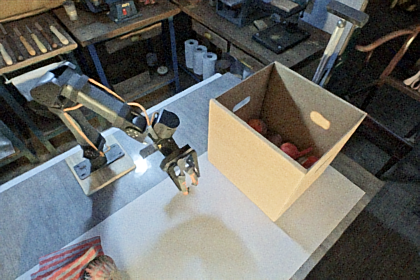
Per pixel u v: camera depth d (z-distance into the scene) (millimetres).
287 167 642
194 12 1782
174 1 1888
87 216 877
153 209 896
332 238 846
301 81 835
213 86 1307
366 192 953
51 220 867
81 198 917
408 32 1658
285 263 796
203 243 828
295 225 870
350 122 777
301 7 1393
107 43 1672
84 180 945
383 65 2784
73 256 774
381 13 3532
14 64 1382
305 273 780
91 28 1625
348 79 2623
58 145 2040
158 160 1023
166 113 729
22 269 773
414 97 1827
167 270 778
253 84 879
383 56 2890
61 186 945
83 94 667
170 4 1849
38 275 743
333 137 854
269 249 820
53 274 734
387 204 1779
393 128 2218
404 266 1534
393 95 2484
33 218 870
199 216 883
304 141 972
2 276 761
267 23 1707
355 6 1457
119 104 725
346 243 1610
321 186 964
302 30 1601
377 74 2684
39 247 813
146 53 2505
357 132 2182
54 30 1551
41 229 847
